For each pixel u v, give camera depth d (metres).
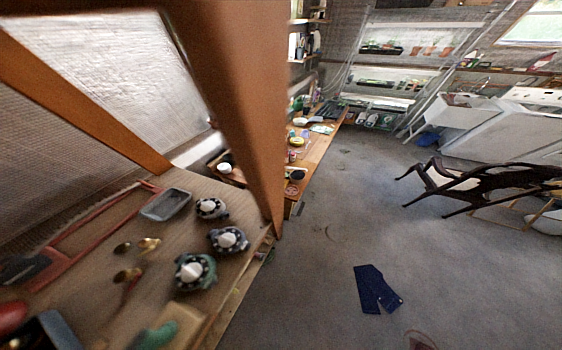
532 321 1.043
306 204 1.726
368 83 2.182
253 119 0.119
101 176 0.657
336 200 1.762
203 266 0.358
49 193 0.548
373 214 1.631
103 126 0.418
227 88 0.090
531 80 1.782
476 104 2.051
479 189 1.191
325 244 1.413
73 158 0.562
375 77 2.332
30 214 0.530
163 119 0.777
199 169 0.958
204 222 0.479
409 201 1.746
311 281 1.212
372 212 1.648
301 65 1.945
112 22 0.503
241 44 0.078
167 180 0.608
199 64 0.083
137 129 0.698
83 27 0.460
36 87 0.307
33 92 0.307
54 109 0.337
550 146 1.736
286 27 0.104
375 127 2.737
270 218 0.452
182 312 0.305
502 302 1.114
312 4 1.528
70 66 0.472
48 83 0.317
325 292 1.162
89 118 0.389
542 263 1.292
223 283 0.366
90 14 0.138
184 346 0.275
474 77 1.936
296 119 1.493
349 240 1.438
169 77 0.717
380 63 2.176
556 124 1.561
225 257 0.407
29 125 0.455
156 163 0.594
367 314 1.073
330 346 0.968
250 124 0.118
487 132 1.849
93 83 0.526
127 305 0.338
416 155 2.348
